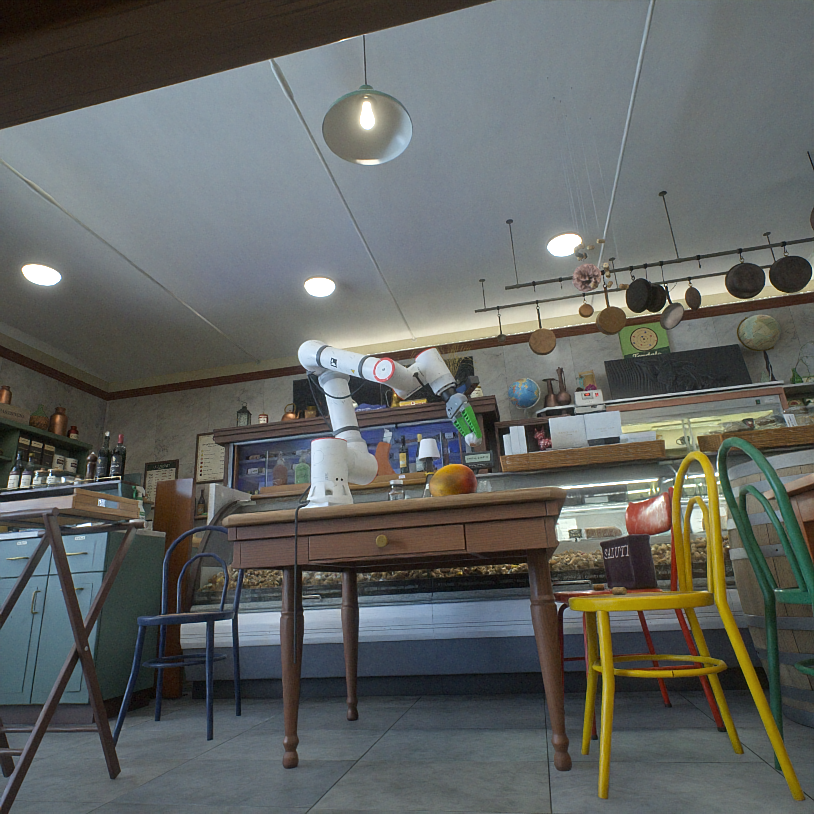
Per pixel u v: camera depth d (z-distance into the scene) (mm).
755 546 1585
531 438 5550
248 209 4168
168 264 4793
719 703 1674
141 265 4785
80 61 135
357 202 4159
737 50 3112
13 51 132
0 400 5282
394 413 5211
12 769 1815
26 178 3746
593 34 2973
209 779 1673
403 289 5407
